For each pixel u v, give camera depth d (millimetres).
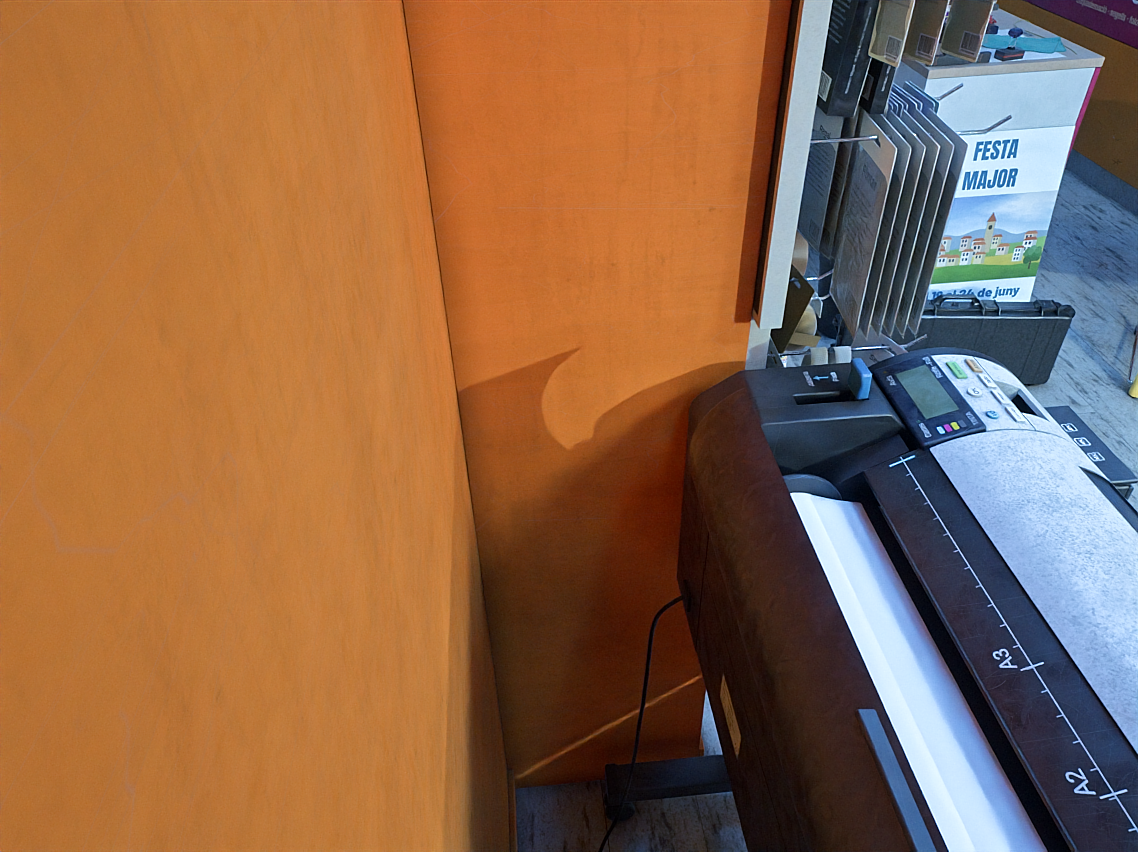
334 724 353
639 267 1059
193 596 219
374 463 490
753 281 1087
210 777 222
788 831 832
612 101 931
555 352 1125
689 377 1171
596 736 1700
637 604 1461
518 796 1780
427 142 939
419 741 582
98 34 193
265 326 299
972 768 780
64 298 168
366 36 593
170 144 228
